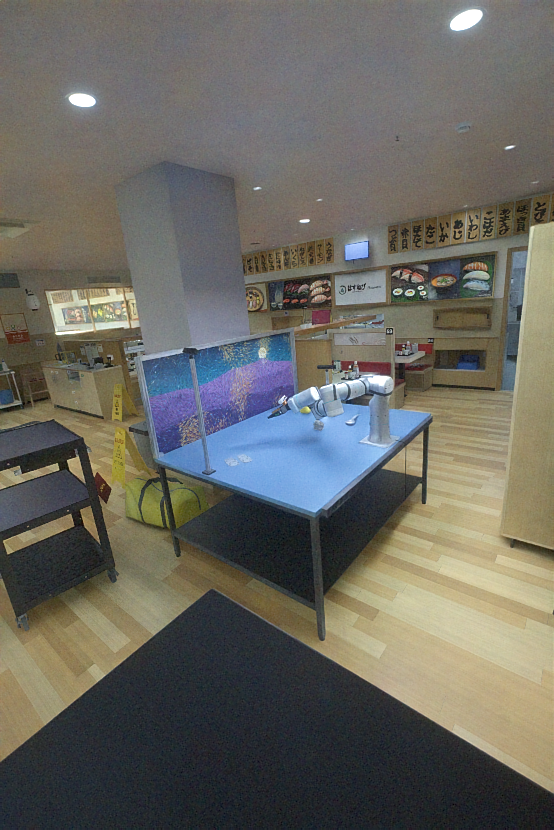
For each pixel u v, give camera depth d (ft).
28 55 5.168
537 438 7.429
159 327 11.273
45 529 10.790
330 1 4.700
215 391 9.528
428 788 1.068
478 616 6.730
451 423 16.090
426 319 21.403
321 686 1.373
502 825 0.983
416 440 14.650
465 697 5.438
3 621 7.594
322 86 6.602
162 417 8.402
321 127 8.216
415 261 20.827
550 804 1.014
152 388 8.119
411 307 21.734
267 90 6.570
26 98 6.159
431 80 6.729
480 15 5.183
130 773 1.166
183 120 7.355
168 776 1.150
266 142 8.738
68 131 7.376
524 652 6.011
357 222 19.913
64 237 17.030
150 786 1.130
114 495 12.435
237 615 1.718
